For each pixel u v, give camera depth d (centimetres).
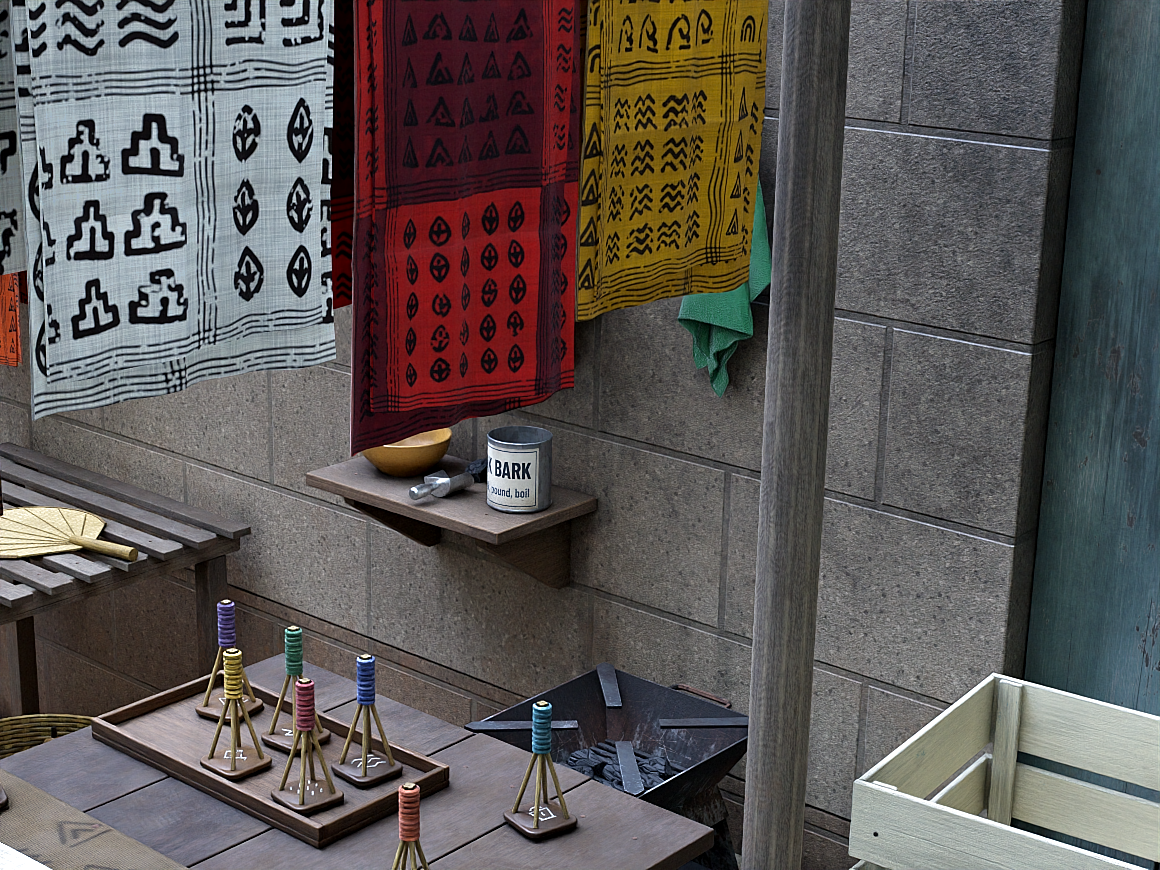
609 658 271.5
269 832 194.1
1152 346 213.9
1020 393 220.2
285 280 130.3
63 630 363.8
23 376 354.9
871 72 224.3
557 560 270.1
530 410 271.7
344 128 137.0
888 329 230.0
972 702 214.3
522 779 206.7
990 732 221.2
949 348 225.1
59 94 113.8
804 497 185.6
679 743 249.2
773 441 184.8
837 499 240.0
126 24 116.5
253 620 324.2
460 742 215.2
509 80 143.8
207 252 124.7
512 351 150.4
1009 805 220.9
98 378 121.0
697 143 164.2
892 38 221.6
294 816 192.5
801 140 176.1
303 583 313.3
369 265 137.7
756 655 192.1
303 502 309.0
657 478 258.8
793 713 192.1
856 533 239.2
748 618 253.4
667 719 242.2
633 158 157.5
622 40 152.8
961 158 218.9
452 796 202.6
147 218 120.5
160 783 203.9
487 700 290.0
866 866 195.3
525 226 148.1
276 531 315.1
